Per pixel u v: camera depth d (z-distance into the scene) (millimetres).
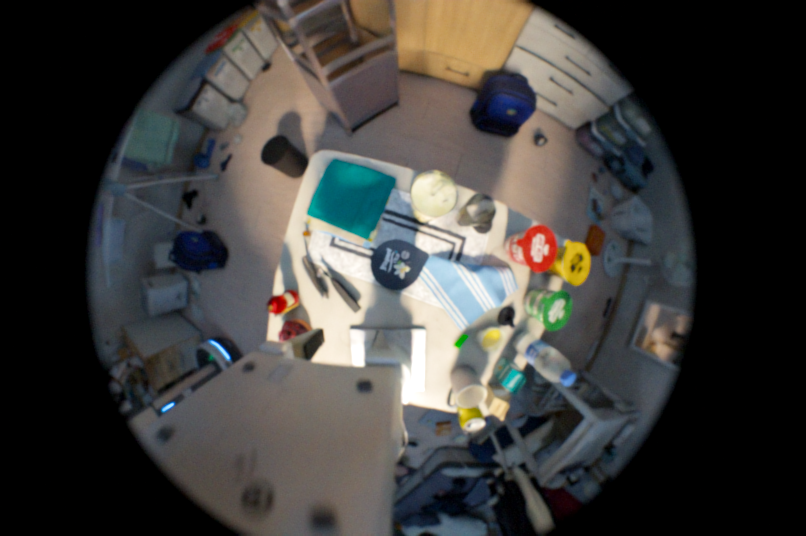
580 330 1141
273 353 92
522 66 627
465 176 1083
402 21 527
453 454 1257
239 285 1277
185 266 893
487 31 451
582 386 936
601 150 823
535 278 436
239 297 1291
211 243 1108
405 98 1032
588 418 550
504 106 731
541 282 436
